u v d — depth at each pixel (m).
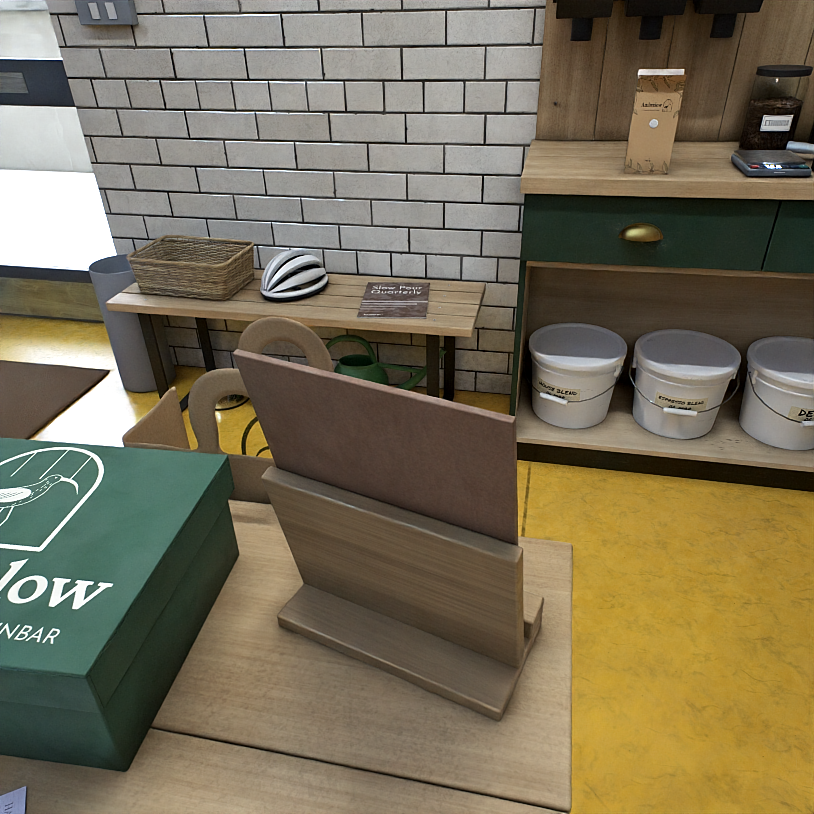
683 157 1.762
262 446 2.270
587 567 1.770
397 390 0.346
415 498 0.402
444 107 2.030
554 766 0.420
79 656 0.375
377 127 2.102
